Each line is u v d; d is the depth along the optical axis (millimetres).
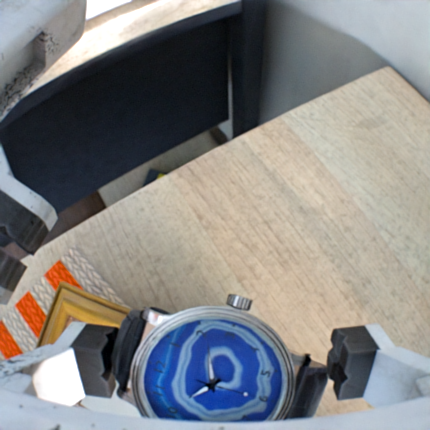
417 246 237
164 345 80
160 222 258
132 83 486
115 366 85
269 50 549
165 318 81
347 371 81
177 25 393
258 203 260
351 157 273
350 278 231
